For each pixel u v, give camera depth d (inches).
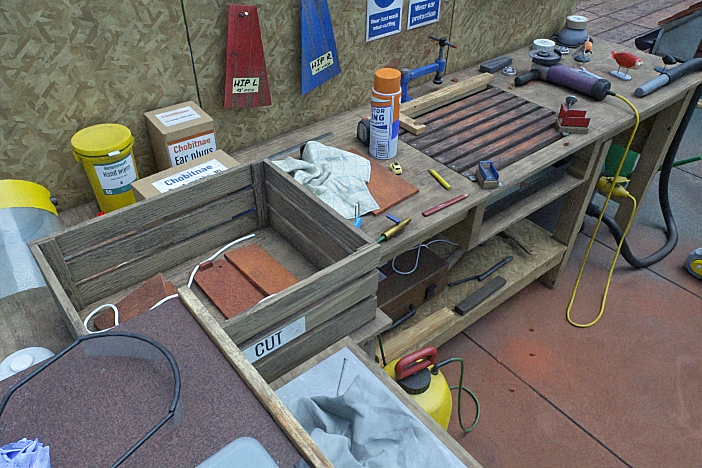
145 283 43.99
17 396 22.42
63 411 21.89
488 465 67.89
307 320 38.12
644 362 80.34
